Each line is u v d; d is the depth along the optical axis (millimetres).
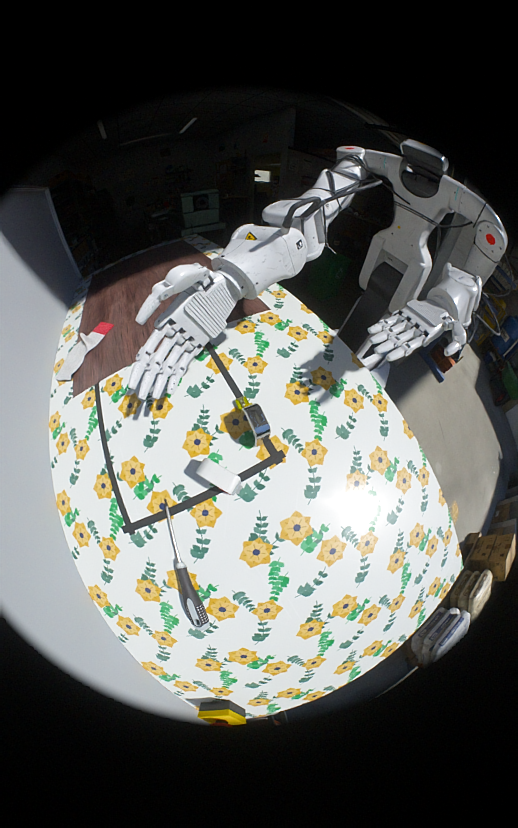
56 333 414
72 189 629
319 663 100
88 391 341
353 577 194
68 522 217
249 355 377
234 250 198
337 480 272
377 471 274
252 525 245
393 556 199
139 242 3150
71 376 361
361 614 152
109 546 212
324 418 319
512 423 987
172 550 222
